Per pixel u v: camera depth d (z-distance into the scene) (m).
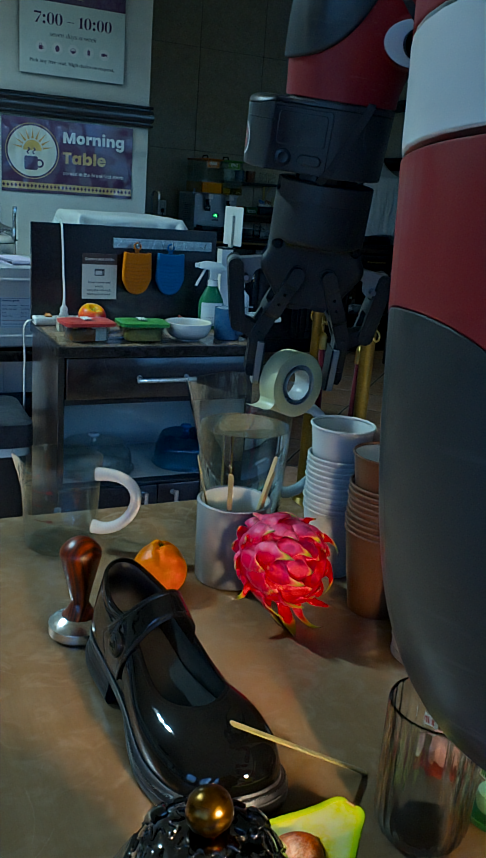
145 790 0.558
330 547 0.891
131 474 2.396
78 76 4.033
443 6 0.193
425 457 0.199
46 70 3.964
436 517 0.197
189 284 2.613
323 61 0.550
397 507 0.212
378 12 0.531
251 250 6.409
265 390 0.664
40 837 0.519
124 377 2.206
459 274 0.187
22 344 2.638
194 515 1.053
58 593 0.827
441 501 0.195
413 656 0.218
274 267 0.631
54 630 0.738
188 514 1.055
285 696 0.685
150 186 6.637
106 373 2.182
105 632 0.649
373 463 0.771
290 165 0.582
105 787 0.566
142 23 4.105
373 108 0.561
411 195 0.204
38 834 0.521
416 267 0.201
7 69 3.906
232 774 0.524
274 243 0.625
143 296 2.559
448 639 0.200
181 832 0.358
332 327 0.653
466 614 0.193
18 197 4.095
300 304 0.645
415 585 0.208
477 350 0.184
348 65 0.546
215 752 0.534
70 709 0.647
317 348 3.158
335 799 0.527
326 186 0.587
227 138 6.793
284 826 0.501
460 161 0.185
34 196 4.125
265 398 0.668
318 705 0.677
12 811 0.538
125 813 0.544
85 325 2.155
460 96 0.185
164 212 6.726
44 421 2.349
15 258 2.689
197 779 0.527
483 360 0.183
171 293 2.556
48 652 0.722
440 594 0.199
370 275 0.646
